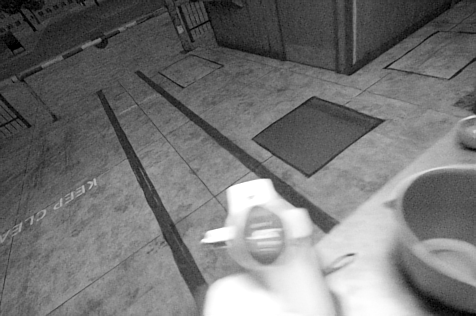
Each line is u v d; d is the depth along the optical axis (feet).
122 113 14.702
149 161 10.169
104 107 16.386
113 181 9.919
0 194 12.031
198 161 9.183
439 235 2.399
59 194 10.435
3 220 10.301
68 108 18.595
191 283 5.872
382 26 9.993
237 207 1.438
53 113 17.329
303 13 10.452
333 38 9.899
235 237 0.962
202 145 9.846
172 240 6.942
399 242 1.958
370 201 2.913
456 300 1.728
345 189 6.449
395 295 2.202
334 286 2.396
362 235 2.661
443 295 1.789
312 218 6.138
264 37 13.508
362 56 10.152
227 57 16.125
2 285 7.680
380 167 6.606
